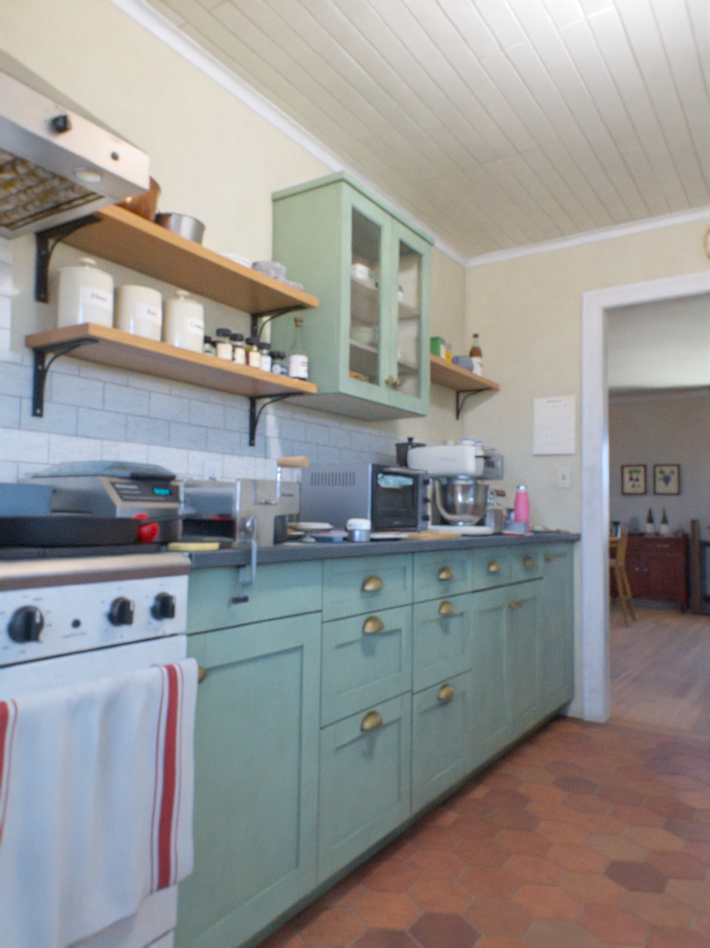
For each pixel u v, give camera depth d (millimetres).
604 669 3404
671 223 3329
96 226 1685
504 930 1682
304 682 1631
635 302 3403
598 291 3484
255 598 1492
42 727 966
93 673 1115
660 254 3353
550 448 3578
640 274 3398
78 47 1860
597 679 3394
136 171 1385
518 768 2738
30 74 1321
